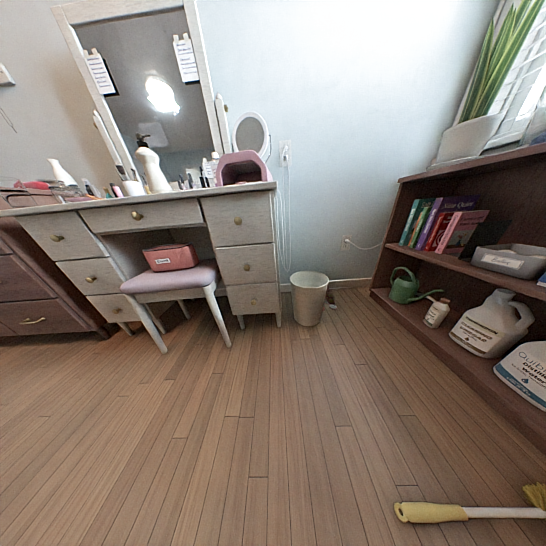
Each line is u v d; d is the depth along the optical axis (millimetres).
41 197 682
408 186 719
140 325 1001
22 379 709
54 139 766
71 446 475
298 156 792
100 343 880
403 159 794
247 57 628
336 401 520
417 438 424
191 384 618
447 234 604
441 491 346
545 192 486
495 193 595
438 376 563
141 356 769
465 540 295
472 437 417
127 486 393
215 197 503
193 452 439
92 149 785
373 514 328
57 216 538
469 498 335
